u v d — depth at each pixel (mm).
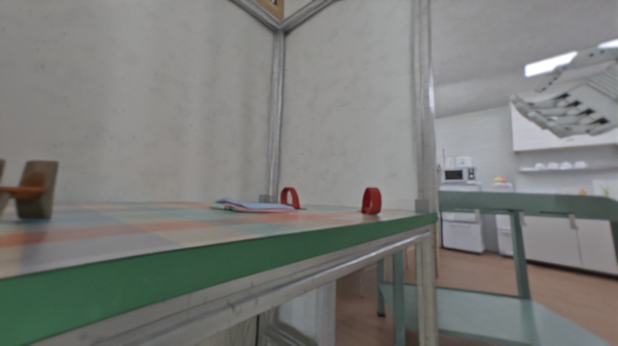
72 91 634
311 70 1058
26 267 104
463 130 4193
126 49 722
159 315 137
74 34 647
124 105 707
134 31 740
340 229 271
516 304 1342
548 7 1970
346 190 865
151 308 134
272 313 1114
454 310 1217
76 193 626
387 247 402
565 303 1944
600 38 2343
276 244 195
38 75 594
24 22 586
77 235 173
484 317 1167
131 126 716
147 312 133
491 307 1280
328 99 968
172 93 813
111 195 673
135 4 749
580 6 1973
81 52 653
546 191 3359
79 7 659
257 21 1131
